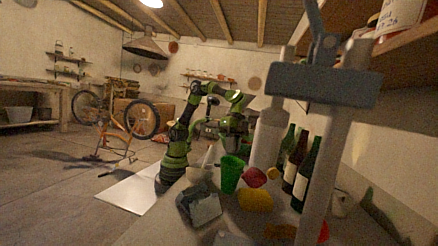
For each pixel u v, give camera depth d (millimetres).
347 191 635
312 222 221
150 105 1776
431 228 346
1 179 1456
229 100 531
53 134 2660
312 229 222
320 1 784
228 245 306
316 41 203
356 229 427
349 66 194
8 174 1535
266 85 206
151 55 3938
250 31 3110
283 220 415
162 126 3798
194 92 642
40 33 2746
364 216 491
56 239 1017
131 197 665
